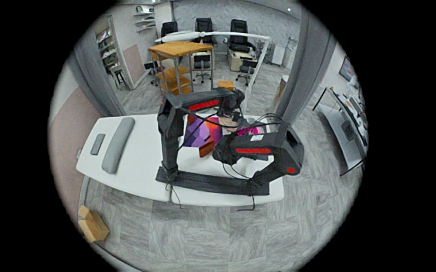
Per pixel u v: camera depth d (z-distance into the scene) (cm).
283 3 103.6
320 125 169.2
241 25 233.2
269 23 237.0
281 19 207.5
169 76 166.5
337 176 103.3
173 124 31.2
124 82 253.7
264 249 71.9
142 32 201.1
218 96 36.0
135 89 240.9
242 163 68.8
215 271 60.7
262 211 99.1
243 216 98.1
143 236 81.0
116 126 88.5
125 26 131.9
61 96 53.8
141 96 219.2
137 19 155.5
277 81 258.0
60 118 58.5
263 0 135.5
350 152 101.3
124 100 217.2
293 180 115.3
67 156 71.9
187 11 231.1
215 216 99.8
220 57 348.0
